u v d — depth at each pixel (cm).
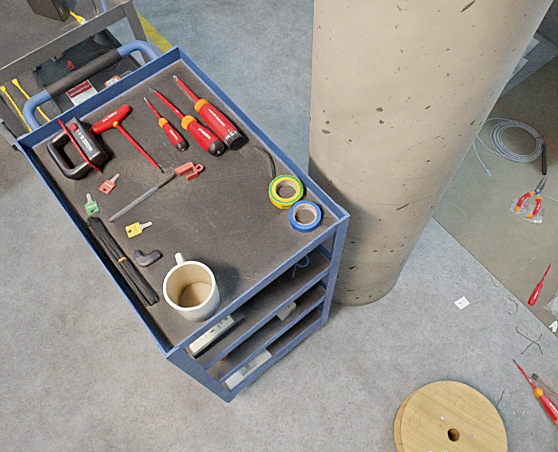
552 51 221.6
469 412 146.4
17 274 182.8
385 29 64.4
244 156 98.3
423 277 177.5
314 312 152.8
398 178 94.6
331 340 168.7
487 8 58.7
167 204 94.1
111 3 121.3
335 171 102.1
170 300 77.1
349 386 162.0
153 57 109.3
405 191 99.4
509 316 170.4
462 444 142.7
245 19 236.3
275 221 91.8
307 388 162.1
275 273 85.1
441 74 68.6
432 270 178.5
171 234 91.3
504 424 155.6
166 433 157.5
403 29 63.1
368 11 63.7
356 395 160.7
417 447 142.8
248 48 228.1
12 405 162.7
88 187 96.3
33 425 159.8
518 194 190.4
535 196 189.8
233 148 97.0
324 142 98.0
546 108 207.7
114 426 158.9
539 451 152.0
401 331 169.3
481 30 61.8
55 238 188.8
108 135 101.6
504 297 173.3
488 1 57.7
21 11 121.1
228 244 90.1
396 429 155.2
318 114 94.2
